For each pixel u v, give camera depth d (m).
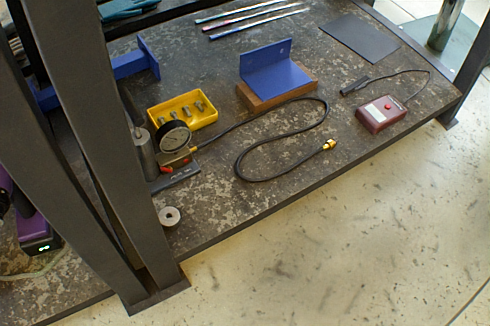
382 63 0.955
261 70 0.860
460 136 1.002
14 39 0.952
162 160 0.701
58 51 0.238
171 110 0.825
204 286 0.746
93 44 0.252
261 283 0.753
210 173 0.738
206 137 0.788
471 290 0.731
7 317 0.545
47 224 0.600
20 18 0.719
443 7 1.042
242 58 0.808
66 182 0.345
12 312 0.552
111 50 0.953
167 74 0.897
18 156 0.285
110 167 0.367
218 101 0.848
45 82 0.884
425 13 1.406
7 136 0.263
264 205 0.701
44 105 0.793
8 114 0.249
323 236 0.817
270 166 0.751
